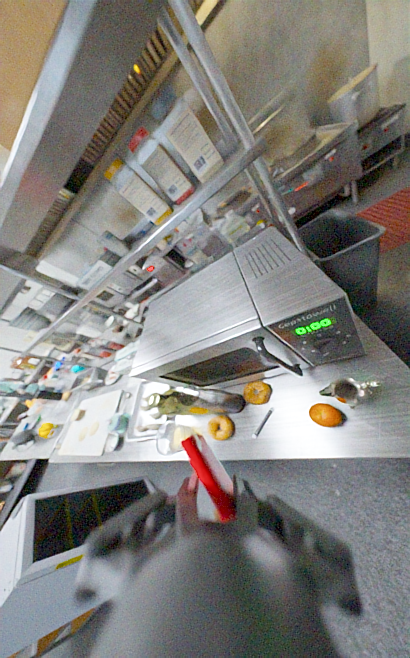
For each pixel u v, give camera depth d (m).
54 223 2.687
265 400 0.524
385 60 1.739
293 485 1.051
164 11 0.419
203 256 1.187
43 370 4.006
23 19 0.304
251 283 0.394
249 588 0.053
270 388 0.550
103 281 0.776
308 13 1.525
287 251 0.382
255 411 0.538
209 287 0.498
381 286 1.386
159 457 0.649
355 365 0.454
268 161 2.262
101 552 0.091
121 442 0.816
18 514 1.067
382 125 1.704
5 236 0.644
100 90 0.461
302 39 1.623
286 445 0.446
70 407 1.500
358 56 1.710
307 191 1.902
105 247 0.860
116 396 1.048
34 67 0.342
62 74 0.348
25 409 3.483
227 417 0.567
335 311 0.282
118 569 0.085
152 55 1.562
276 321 0.298
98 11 0.306
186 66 0.482
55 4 0.295
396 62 1.706
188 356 0.395
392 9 1.513
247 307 0.357
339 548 0.093
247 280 0.409
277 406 0.509
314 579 0.080
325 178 1.815
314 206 2.069
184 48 0.459
